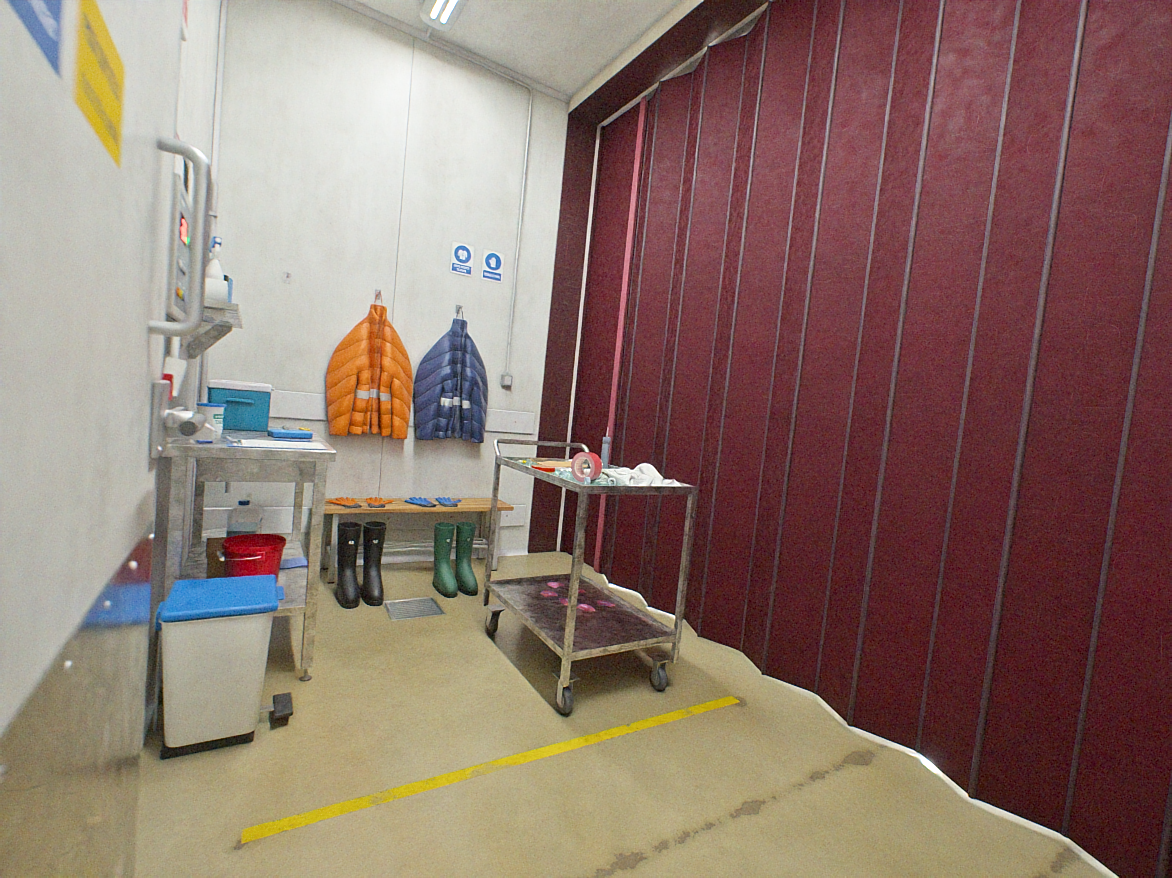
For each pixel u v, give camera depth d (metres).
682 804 1.651
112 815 0.859
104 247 0.628
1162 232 1.549
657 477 2.293
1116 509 1.599
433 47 3.507
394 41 3.385
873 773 1.896
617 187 3.972
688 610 3.080
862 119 2.321
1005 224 1.861
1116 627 1.574
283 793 1.537
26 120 0.408
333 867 1.318
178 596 1.682
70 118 0.496
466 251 3.742
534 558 4.099
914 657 2.041
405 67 3.432
